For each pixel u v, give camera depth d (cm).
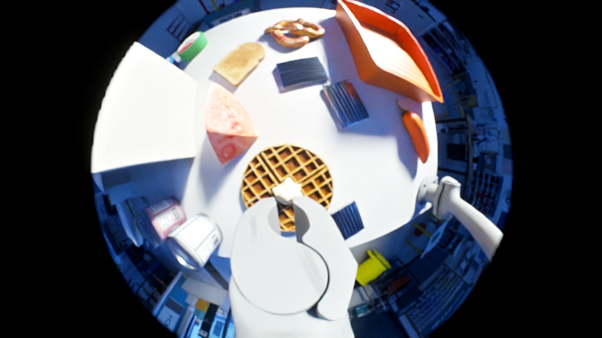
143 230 9.8
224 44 15.6
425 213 129.9
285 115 20.6
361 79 20.0
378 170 23.6
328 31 17.3
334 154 22.3
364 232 25.9
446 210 14.7
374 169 23.5
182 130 15.3
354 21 10.3
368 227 25.8
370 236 26.4
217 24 34.8
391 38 17.1
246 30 15.3
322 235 6.4
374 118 21.8
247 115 19.1
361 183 23.6
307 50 18.4
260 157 20.3
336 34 17.6
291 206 21.9
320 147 21.9
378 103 21.4
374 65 13.8
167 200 17.7
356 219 24.0
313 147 21.8
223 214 22.4
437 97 14.1
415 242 141.4
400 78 14.1
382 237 123.4
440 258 96.5
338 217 23.5
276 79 19.3
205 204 21.8
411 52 15.7
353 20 10.2
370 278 88.8
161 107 8.7
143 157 6.4
